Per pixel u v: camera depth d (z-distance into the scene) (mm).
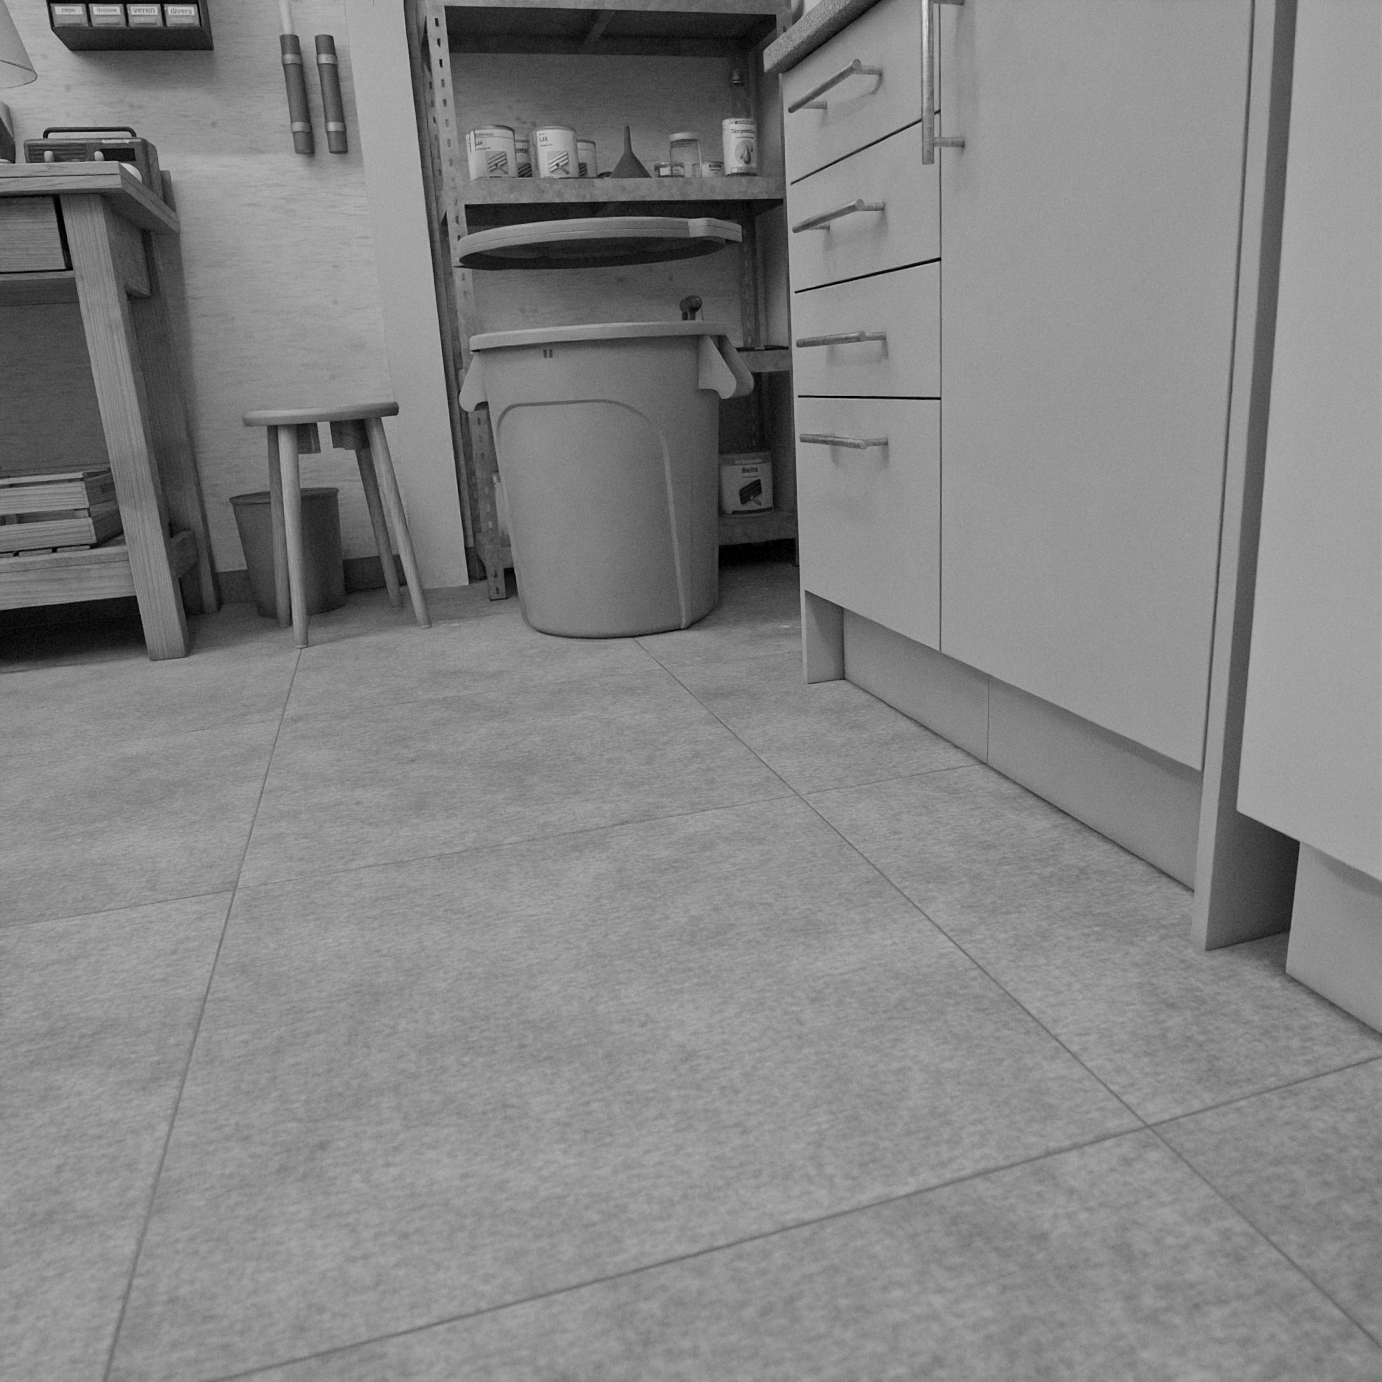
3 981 943
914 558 1282
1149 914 945
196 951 979
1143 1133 680
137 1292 600
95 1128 742
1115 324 880
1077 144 893
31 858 1203
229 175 2423
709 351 1959
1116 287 872
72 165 1824
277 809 1307
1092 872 1028
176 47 2314
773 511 2791
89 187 1840
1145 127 814
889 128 1197
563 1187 665
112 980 936
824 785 1282
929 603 1260
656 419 1934
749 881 1053
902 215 1196
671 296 2771
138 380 2007
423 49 2454
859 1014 826
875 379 1317
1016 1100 719
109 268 1914
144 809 1332
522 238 1812
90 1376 547
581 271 2693
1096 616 958
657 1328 561
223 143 2403
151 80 2333
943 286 1133
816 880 1047
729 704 1614
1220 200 753
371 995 891
